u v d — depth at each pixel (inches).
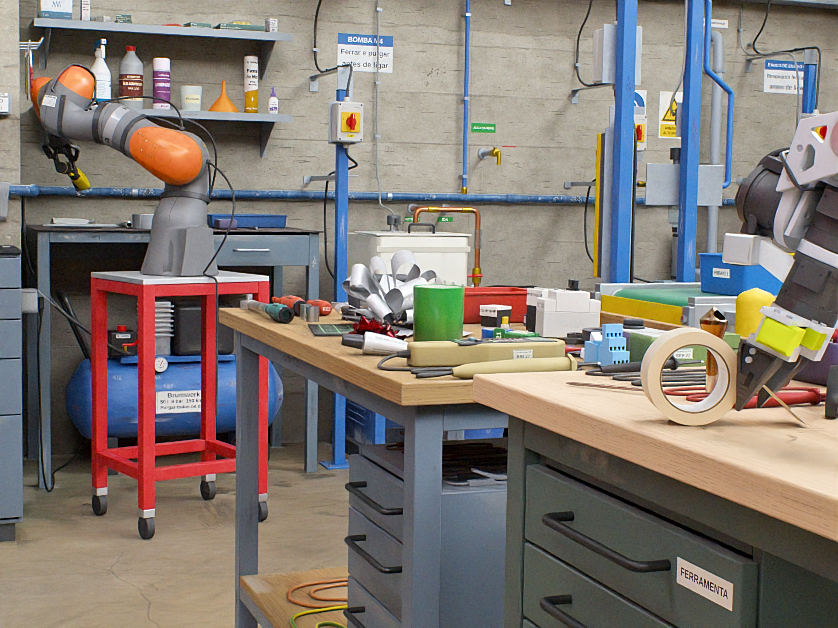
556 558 52.78
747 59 238.84
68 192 197.55
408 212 219.06
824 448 41.11
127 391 186.25
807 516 35.37
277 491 179.91
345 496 177.64
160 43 202.43
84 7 191.35
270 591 100.85
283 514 167.09
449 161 220.87
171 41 203.00
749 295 107.18
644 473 45.78
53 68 197.20
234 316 99.87
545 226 228.18
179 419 189.62
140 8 200.93
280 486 183.01
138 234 180.76
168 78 195.39
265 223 198.55
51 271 199.59
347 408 209.56
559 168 228.19
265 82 208.71
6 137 163.91
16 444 149.92
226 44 206.02
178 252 157.09
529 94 225.00
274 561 145.69
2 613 126.25
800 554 37.64
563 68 226.84
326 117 212.72
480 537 71.09
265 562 145.24
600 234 143.82
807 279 42.97
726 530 41.12
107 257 200.03
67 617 125.40
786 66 242.67
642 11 231.29
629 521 46.88
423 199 217.80
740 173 241.22
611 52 141.27
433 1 217.47
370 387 69.46
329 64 212.15
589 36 228.07
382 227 217.68
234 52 206.57
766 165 45.32
